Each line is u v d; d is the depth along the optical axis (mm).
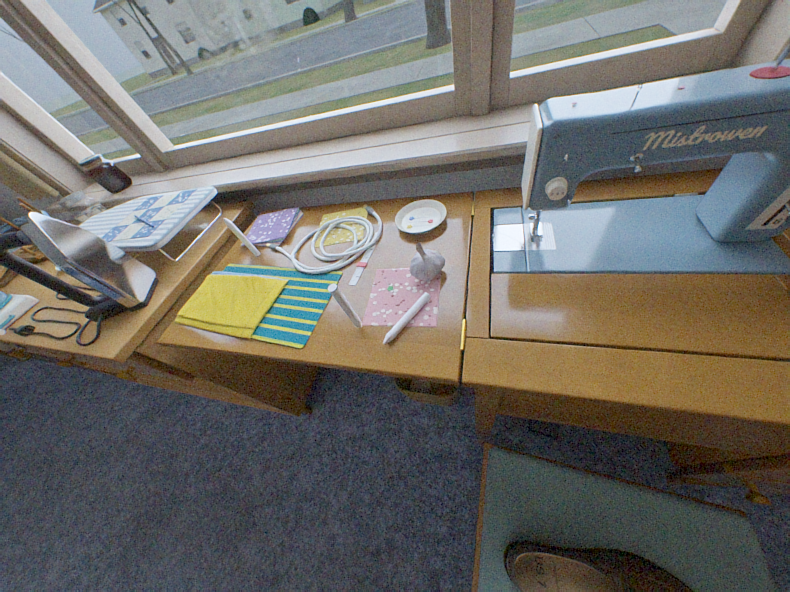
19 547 1103
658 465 797
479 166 619
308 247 599
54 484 1242
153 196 772
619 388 293
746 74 261
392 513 879
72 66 724
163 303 576
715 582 366
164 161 934
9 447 1444
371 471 967
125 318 566
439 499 872
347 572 817
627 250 399
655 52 486
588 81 537
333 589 802
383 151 614
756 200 313
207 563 916
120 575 956
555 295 381
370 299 459
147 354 560
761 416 252
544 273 414
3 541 1134
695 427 344
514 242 462
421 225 544
